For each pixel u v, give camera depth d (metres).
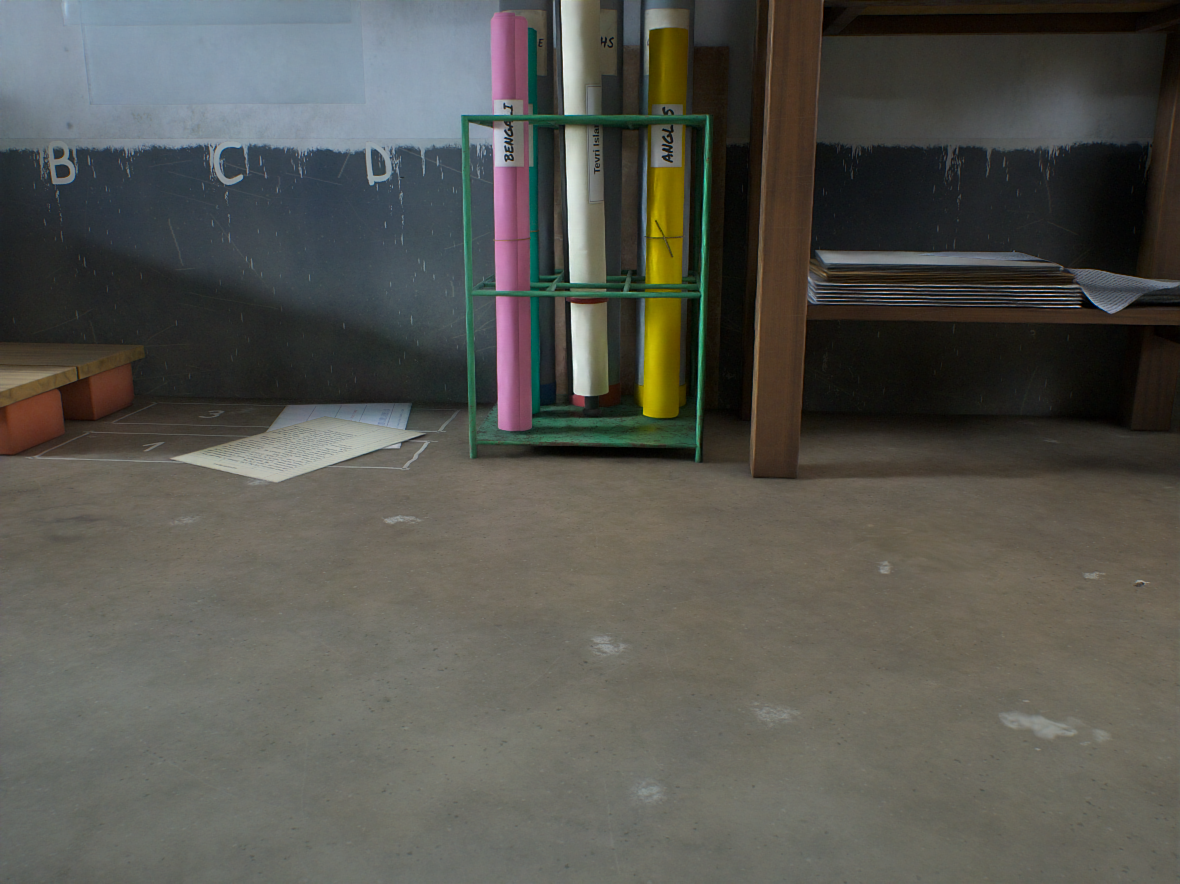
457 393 1.828
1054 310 1.364
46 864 0.617
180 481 1.368
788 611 0.971
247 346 1.843
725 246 1.723
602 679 0.841
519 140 1.401
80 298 1.850
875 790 0.692
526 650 0.891
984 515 1.241
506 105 1.387
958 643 0.906
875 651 0.891
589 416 1.616
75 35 1.739
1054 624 0.945
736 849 0.632
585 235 1.513
